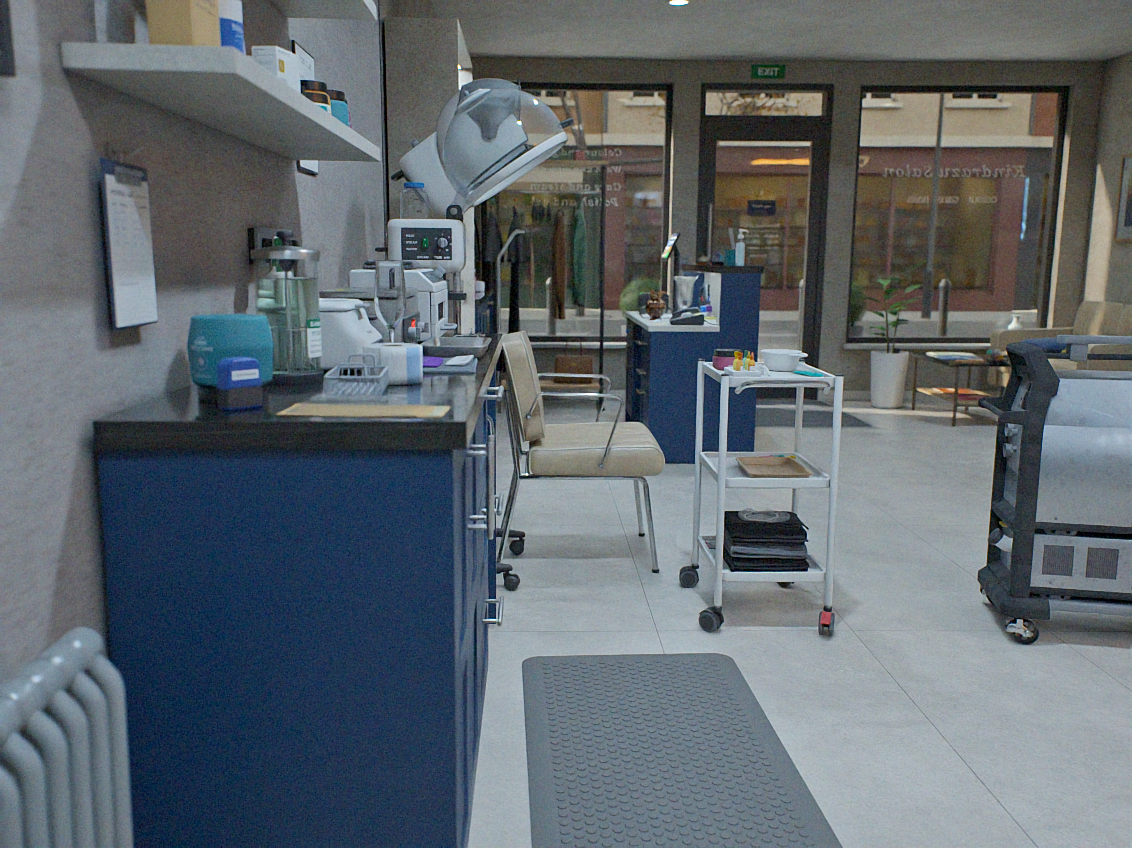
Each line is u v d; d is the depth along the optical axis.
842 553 3.830
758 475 2.975
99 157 1.413
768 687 2.635
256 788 1.458
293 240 2.370
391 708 1.446
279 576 1.408
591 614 3.155
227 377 1.431
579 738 2.333
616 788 2.118
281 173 2.415
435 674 1.440
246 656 1.426
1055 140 7.763
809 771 2.211
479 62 7.419
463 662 1.609
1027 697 2.600
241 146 2.088
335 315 1.880
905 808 2.071
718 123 7.566
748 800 2.078
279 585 1.410
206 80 1.375
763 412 7.257
